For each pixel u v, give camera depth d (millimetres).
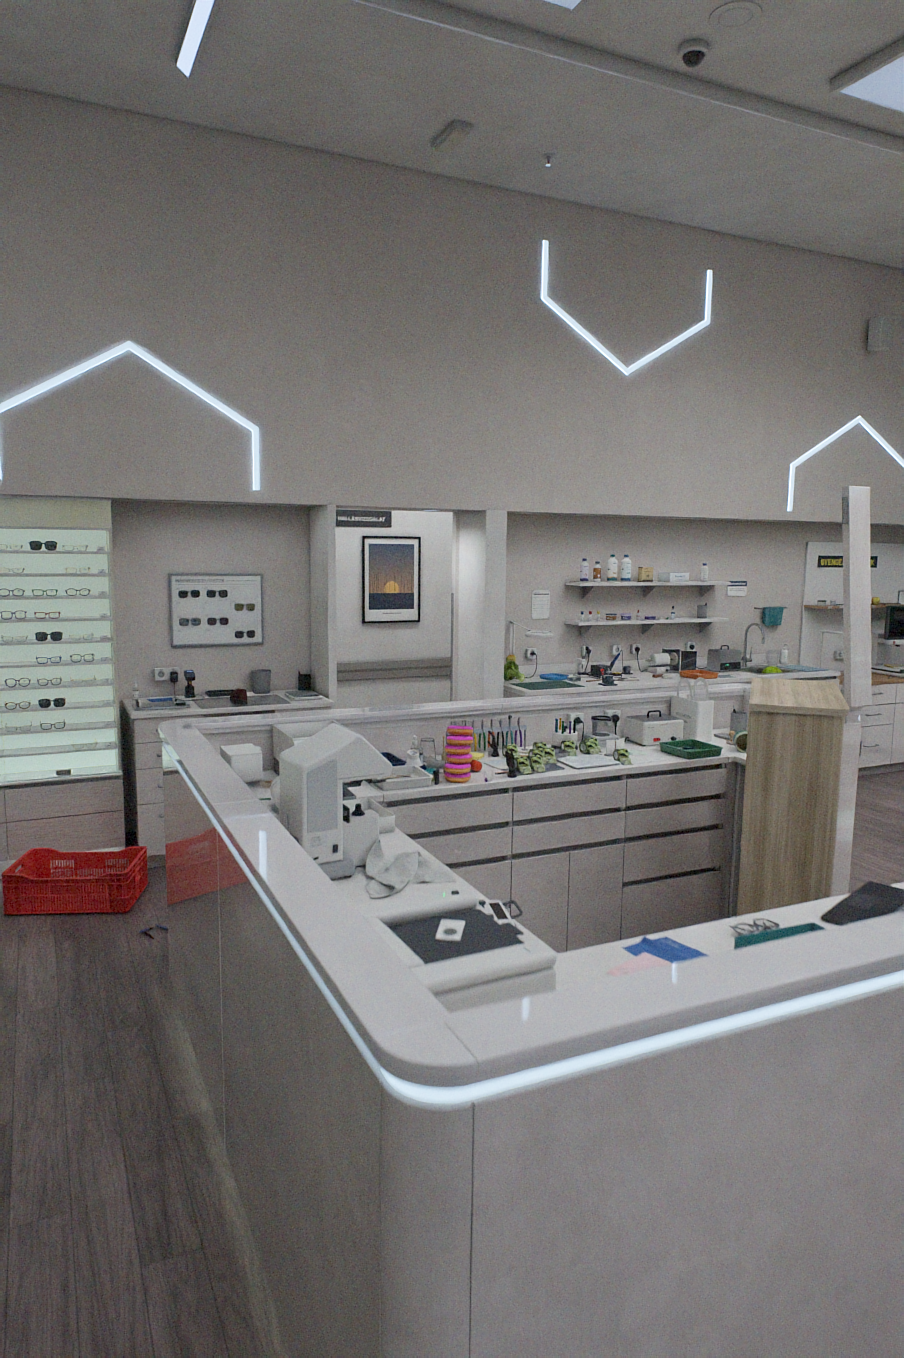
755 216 5953
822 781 3166
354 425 5349
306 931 1643
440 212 5398
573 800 3724
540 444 5892
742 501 6665
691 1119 1441
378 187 5222
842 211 5848
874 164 5138
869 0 3620
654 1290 1457
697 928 2198
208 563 5458
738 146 4930
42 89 4416
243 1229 2413
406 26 3838
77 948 4070
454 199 5424
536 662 6530
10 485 4629
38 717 5020
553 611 6533
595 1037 1320
